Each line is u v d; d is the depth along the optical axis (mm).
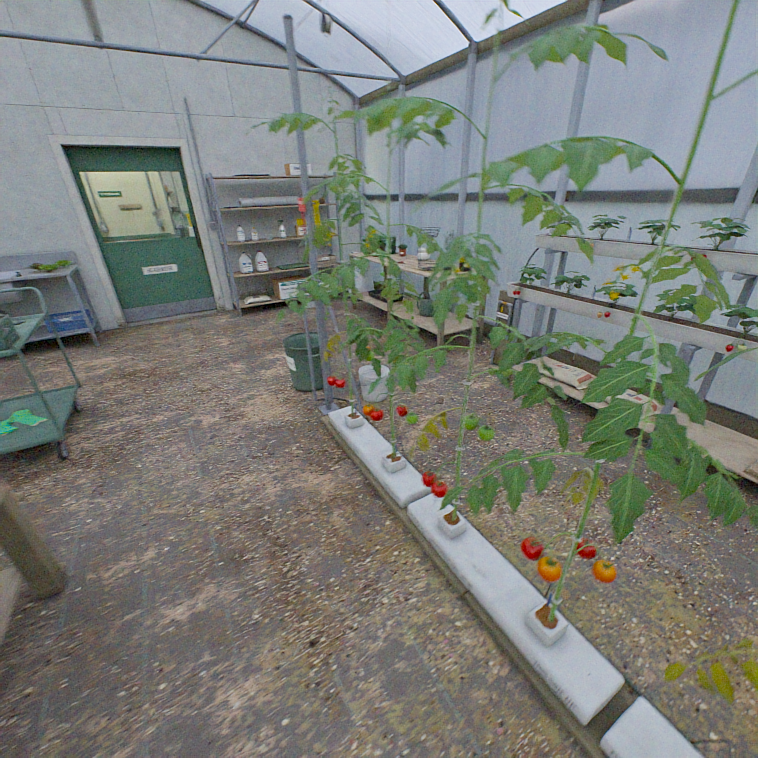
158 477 2304
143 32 4026
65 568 1753
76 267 4347
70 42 3002
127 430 2781
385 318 5027
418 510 1841
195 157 4674
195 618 1527
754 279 2063
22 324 2617
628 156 597
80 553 1825
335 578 1667
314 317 5161
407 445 2519
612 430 667
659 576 1631
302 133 2096
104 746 1178
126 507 2088
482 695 1268
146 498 2146
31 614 1562
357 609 1541
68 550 1842
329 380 2317
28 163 3984
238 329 4795
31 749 1177
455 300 1530
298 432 2693
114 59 3998
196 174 4747
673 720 1195
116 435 2726
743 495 2034
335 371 3589
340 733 1189
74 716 1249
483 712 1227
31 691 1316
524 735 1173
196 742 1180
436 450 2461
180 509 2062
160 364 3862
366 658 1379
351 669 1348
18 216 4103
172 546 1846
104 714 1251
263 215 5320
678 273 936
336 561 1744
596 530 1857
